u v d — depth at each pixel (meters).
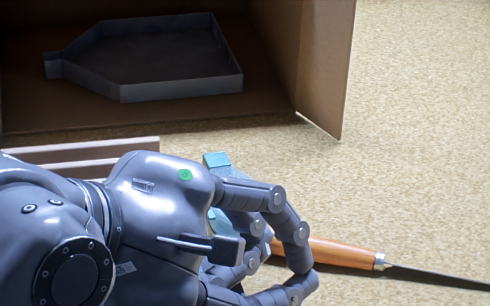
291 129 0.989
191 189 0.634
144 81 1.043
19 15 1.133
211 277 0.724
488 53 1.142
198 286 0.645
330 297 0.786
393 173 0.933
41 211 0.491
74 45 1.073
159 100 1.018
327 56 0.939
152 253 0.612
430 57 1.128
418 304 0.783
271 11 1.068
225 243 0.585
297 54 0.979
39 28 1.140
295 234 0.718
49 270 0.479
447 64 1.116
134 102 1.012
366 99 1.044
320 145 0.968
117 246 0.606
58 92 1.023
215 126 0.988
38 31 1.133
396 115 1.020
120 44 1.109
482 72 1.104
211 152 0.950
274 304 0.707
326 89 0.957
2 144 0.946
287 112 1.015
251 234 0.750
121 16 1.162
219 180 0.658
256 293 0.710
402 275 0.812
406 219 0.874
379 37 1.165
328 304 0.779
